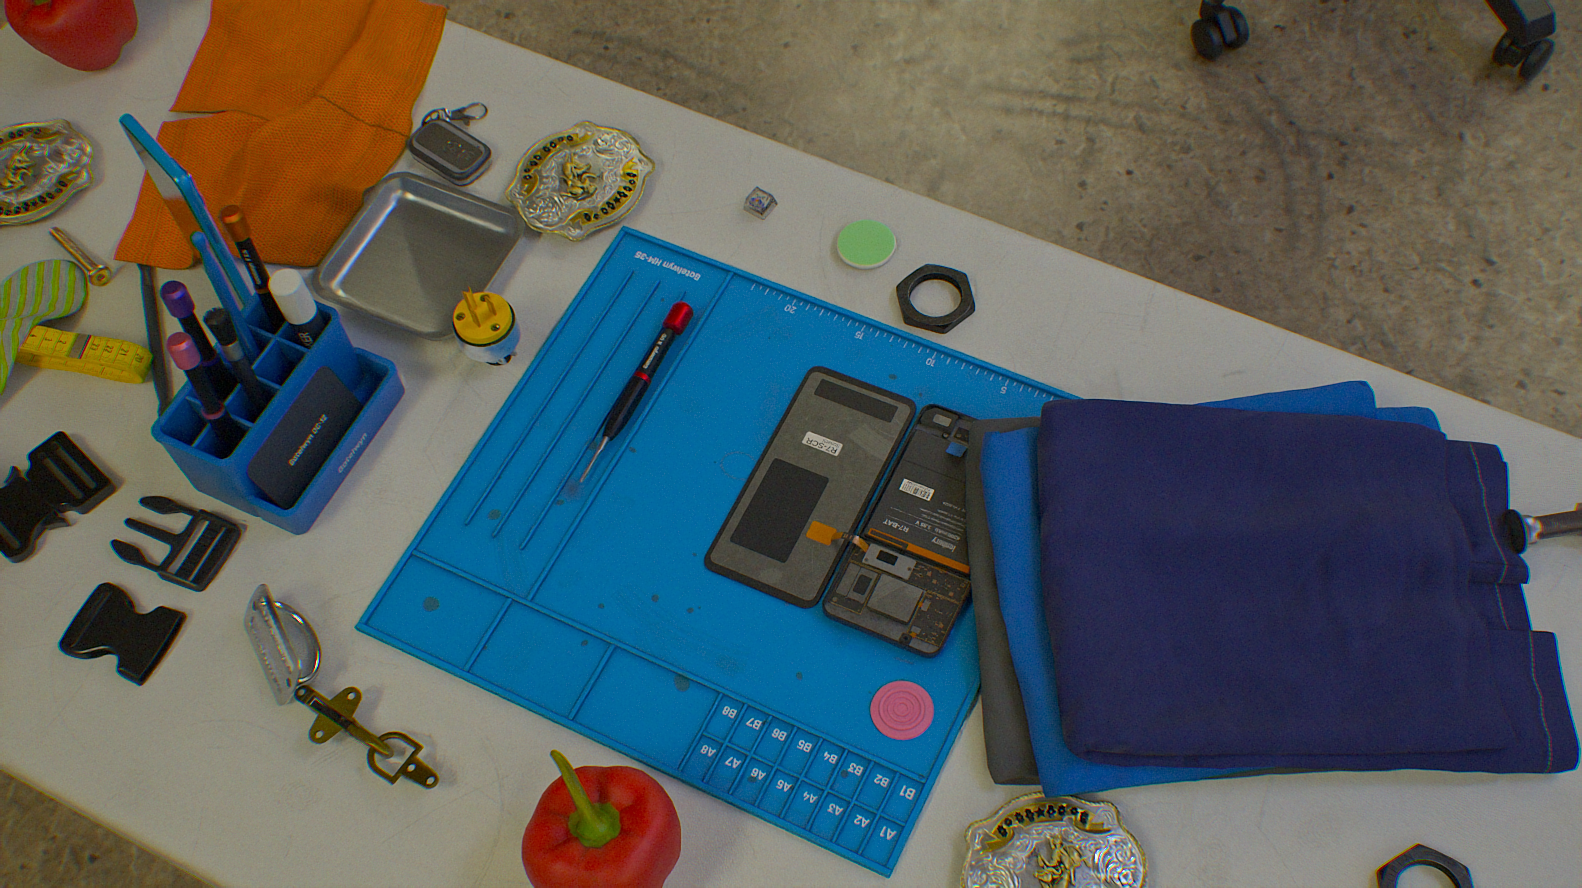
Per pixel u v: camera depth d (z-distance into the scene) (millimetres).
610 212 1166
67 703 1021
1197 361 1098
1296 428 1025
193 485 1082
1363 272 1866
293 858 967
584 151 1193
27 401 1129
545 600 1036
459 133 1206
